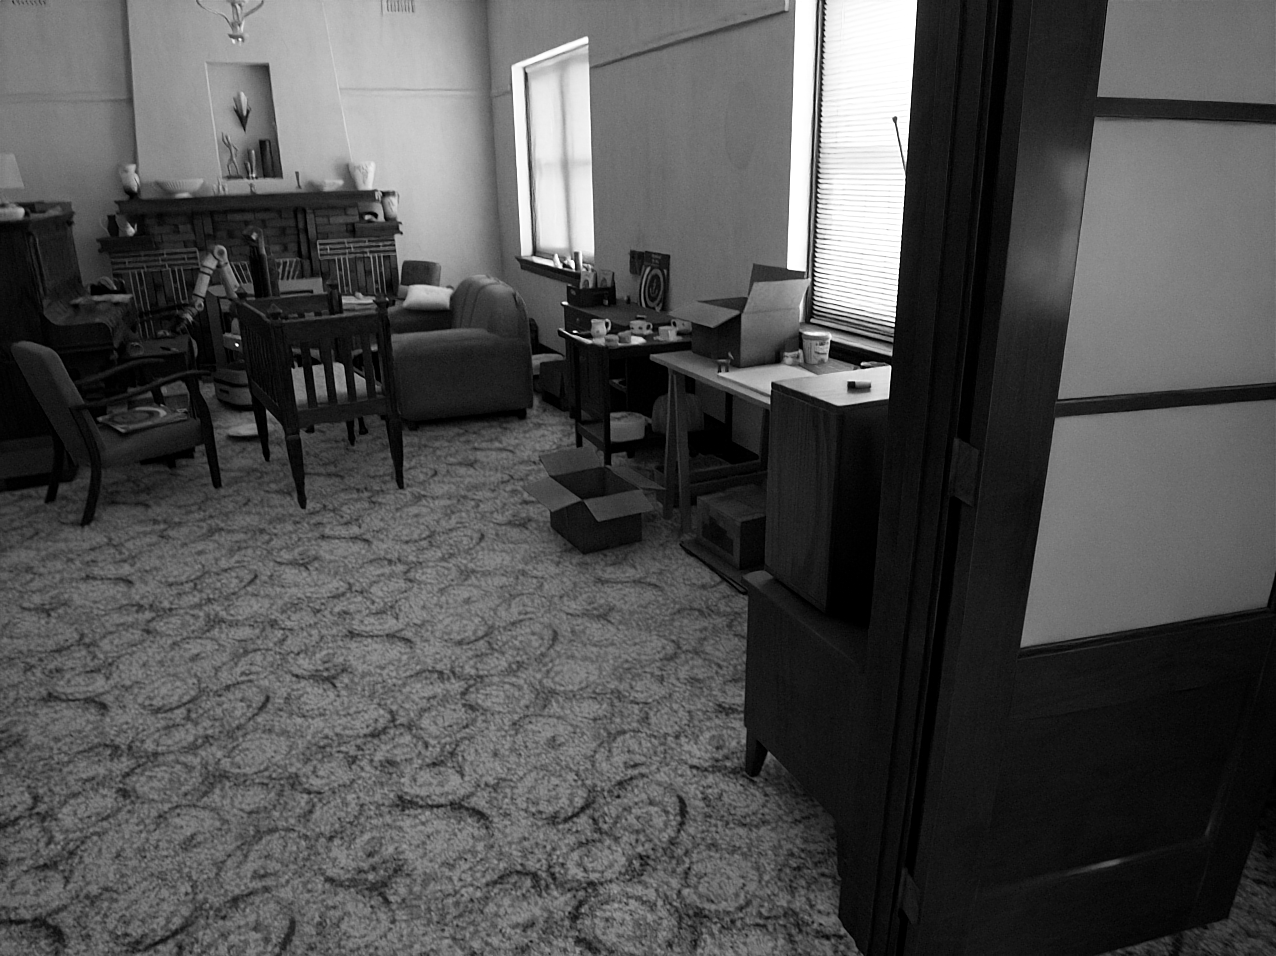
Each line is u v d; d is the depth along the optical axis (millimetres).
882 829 1563
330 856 1953
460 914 1794
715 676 2643
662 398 4143
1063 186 1097
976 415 1211
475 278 5954
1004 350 1155
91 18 5916
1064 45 1037
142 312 6374
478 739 2365
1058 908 1563
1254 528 1387
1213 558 1387
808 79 3516
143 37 6004
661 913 1791
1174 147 1133
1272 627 1450
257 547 3617
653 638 2866
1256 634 1446
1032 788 1459
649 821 2053
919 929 1494
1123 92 1091
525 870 1911
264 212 6605
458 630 2936
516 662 2738
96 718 2463
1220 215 1182
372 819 2069
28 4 5727
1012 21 1051
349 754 2307
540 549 3556
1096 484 1283
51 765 2257
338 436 5143
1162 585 1380
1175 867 1606
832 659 1769
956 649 1313
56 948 1697
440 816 2078
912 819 1503
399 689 2601
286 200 6579
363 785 2187
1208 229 1185
